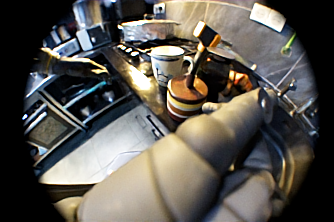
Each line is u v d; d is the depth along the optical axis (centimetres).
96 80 80.5
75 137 96.7
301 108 21.2
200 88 17.3
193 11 43.1
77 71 15.1
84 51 64.1
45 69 9.3
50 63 9.7
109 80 23.9
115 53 46.8
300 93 23.3
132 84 28.5
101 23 48.7
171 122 21.4
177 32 64.4
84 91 75.3
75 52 59.3
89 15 38.8
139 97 25.5
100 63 92.2
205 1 33.4
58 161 72.4
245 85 27.8
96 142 97.7
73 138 95.3
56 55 10.4
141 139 106.0
